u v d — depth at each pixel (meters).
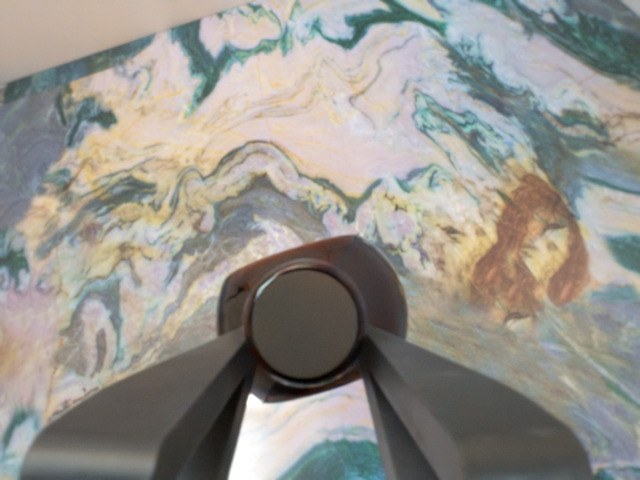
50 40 0.549
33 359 0.404
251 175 0.472
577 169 0.440
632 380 0.351
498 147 0.460
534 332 0.374
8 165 0.510
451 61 0.519
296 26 0.570
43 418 0.379
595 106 0.471
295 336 0.102
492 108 0.483
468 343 0.375
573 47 0.511
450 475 0.071
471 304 0.389
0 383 0.397
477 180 0.444
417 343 0.379
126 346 0.401
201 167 0.483
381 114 0.493
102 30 0.562
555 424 0.073
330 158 0.473
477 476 0.066
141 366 0.392
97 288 0.430
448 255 0.412
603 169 0.437
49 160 0.508
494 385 0.089
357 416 0.358
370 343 0.123
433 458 0.078
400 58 0.528
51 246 0.456
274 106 0.513
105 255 0.445
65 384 0.391
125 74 0.559
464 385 0.089
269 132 0.496
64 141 0.519
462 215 0.429
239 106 0.518
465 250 0.412
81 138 0.518
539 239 0.411
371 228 0.431
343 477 0.339
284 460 0.348
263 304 0.103
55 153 0.512
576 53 0.507
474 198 0.436
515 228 0.418
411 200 0.441
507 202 0.430
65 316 0.420
